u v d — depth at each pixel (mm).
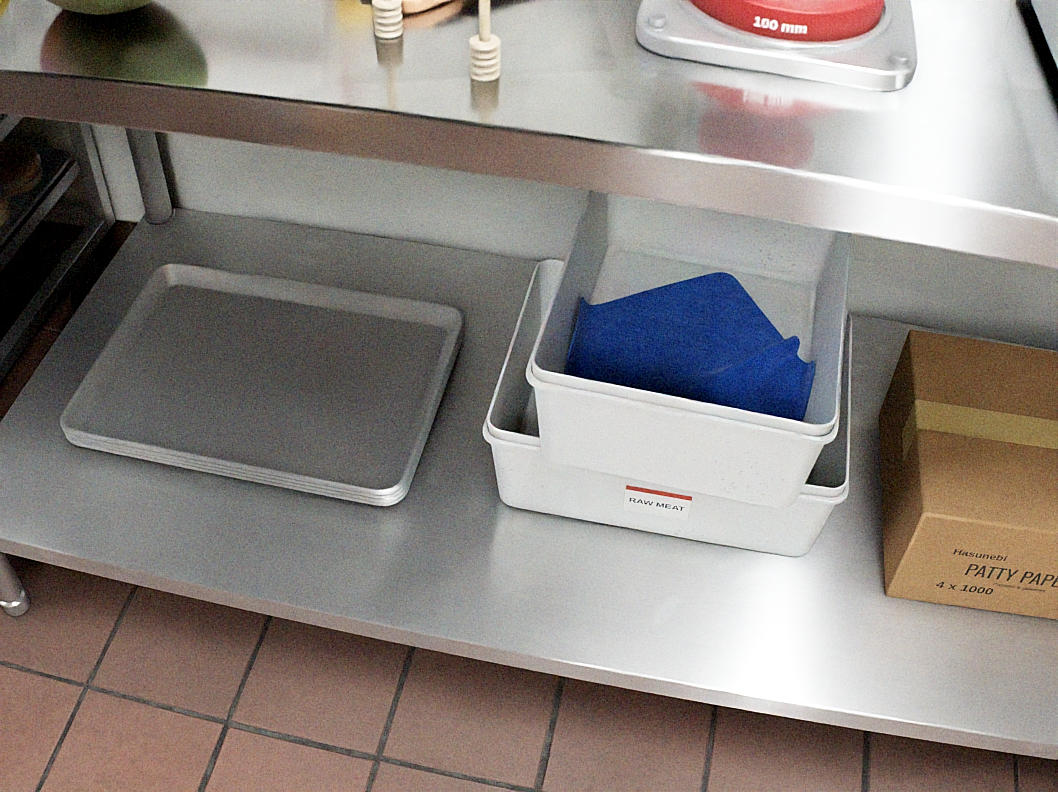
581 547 1314
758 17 744
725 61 756
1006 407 1272
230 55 750
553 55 760
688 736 1391
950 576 1232
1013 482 1195
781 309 1378
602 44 773
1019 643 1240
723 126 708
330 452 1367
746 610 1263
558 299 1176
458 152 718
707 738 1390
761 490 1149
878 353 1555
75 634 1448
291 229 1689
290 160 1645
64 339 1513
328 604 1247
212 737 1360
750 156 687
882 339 1574
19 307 1872
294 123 725
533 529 1329
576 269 1251
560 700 1421
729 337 1337
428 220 1679
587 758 1367
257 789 1317
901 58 737
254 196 1710
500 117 705
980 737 1168
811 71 747
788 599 1274
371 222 1704
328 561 1286
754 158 686
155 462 1373
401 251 1662
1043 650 1234
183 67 738
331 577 1271
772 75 755
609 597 1269
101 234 1755
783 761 1371
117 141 1680
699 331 1341
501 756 1364
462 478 1377
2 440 1386
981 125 728
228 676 1420
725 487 1160
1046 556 1181
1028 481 1197
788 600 1273
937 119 729
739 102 729
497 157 715
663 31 758
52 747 1335
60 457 1371
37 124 1684
